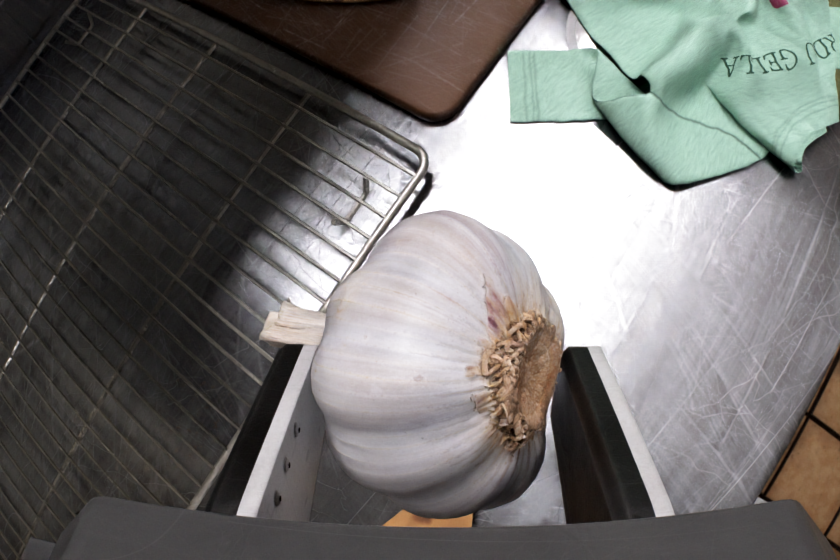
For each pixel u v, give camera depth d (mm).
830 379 1095
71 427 405
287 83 442
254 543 62
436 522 336
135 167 450
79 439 381
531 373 113
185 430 389
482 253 106
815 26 367
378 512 355
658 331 354
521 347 104
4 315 442
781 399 329
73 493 392
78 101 483
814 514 1030
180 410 393
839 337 331
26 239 430
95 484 390
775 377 333
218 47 465
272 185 422
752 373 337
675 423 339
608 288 366
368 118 398
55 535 386
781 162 364
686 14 382
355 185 411
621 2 393
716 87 376
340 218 383
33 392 418
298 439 107
